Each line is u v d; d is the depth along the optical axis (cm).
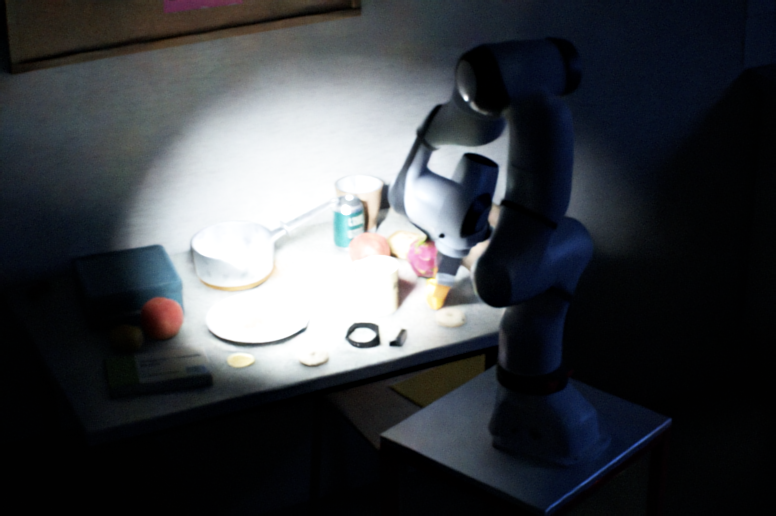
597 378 412.4
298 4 331.8
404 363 301.0
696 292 416.4
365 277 311.1
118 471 287.4
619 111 381.9
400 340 302.2
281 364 297.8
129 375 290.0
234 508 376.7
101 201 330.6
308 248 342.6
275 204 349.6
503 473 275.2
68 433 330.6
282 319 312.7
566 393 280.3
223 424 366.0
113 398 286.9
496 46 262.4
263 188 346.8
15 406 339.9
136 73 323.1
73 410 283.4
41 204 324.7
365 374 297.9
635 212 396.3
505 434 283.4
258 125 340.3
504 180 374.6
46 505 306.5
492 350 315.5
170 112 329.9
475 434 286.8
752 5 386.8
